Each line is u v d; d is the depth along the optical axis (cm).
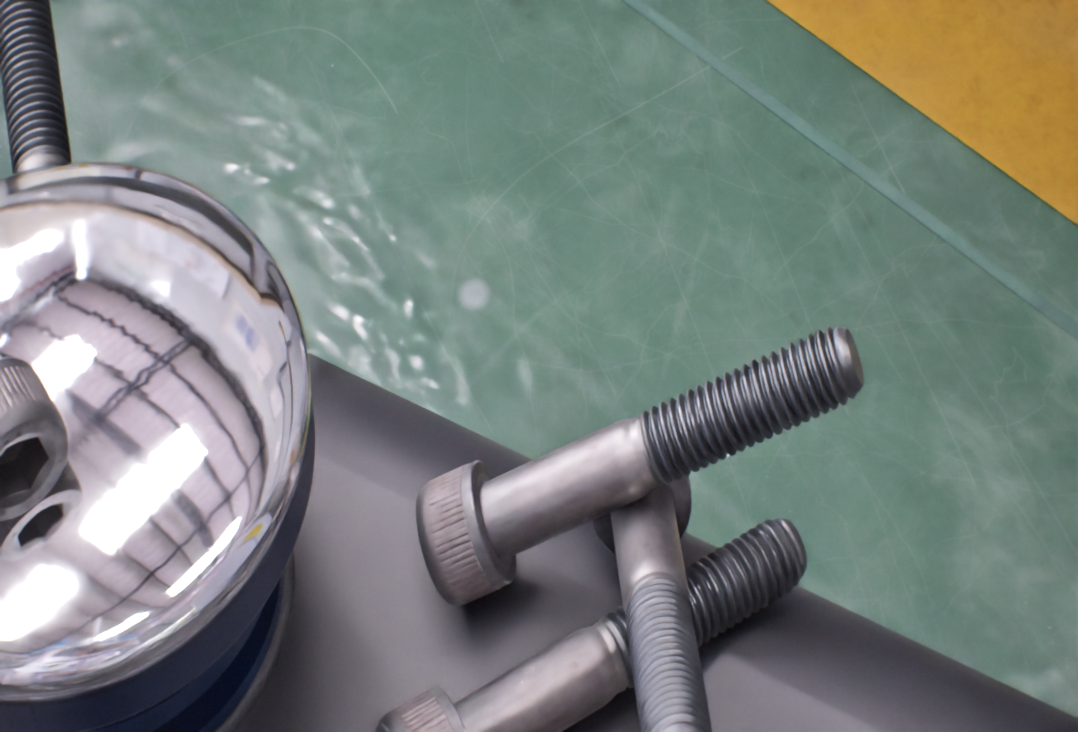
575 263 93.9
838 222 94.1
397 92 98.6
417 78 98.9
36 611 34.9
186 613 35.1
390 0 101.0
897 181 94.9
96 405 36.1
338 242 95.1
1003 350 90.8
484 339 92.5
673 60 98.6
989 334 91.2
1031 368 90.4
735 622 39.3
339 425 41.7
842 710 38.4
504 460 41.6
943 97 96.8
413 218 95.5
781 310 92.3
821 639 39.2
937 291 92.3
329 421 41.7
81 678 34.9
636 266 93.7
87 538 35.3
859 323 91.8
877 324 91.7
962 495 87.9
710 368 91.2
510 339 92.4
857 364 37.4
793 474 88.8
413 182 96.3
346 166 96.9
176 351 36.7
